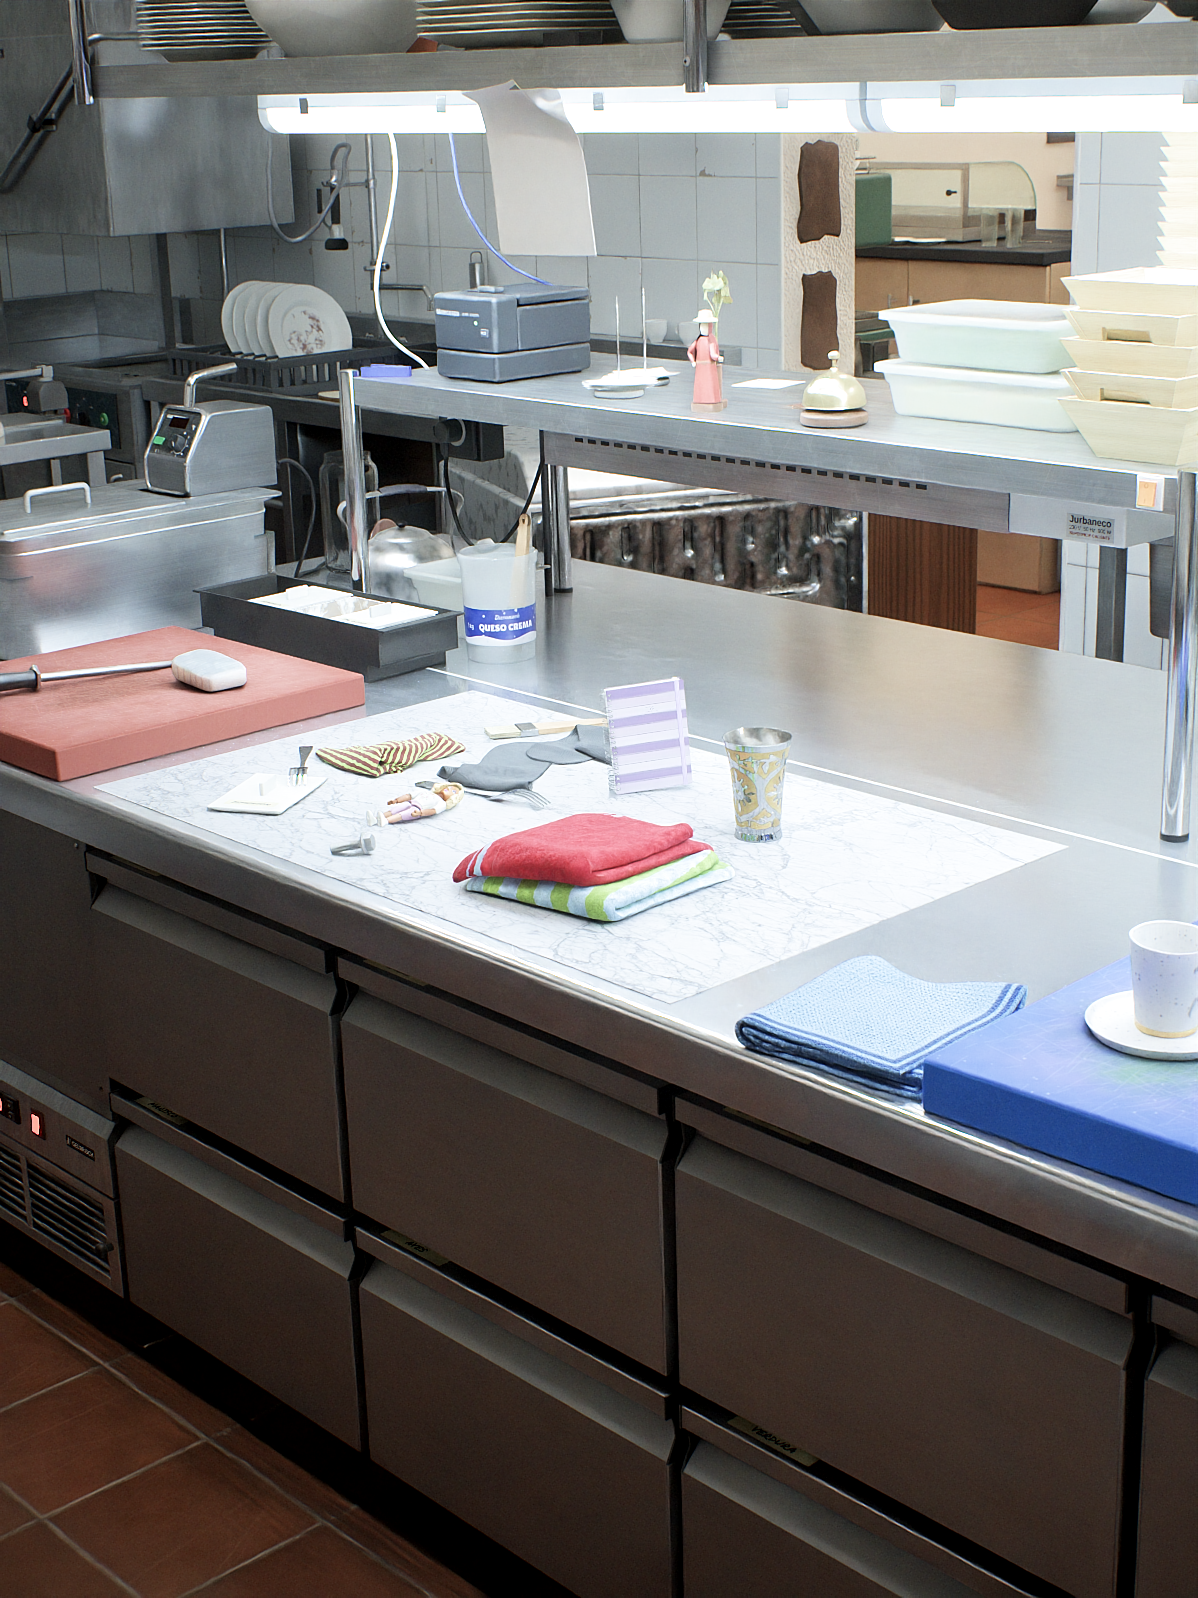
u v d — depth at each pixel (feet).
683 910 8.129
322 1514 9.394
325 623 11.432
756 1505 7.500
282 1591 8.923
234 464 12.763
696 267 19.085
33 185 21.850
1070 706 10.535
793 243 18.416
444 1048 8.248
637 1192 7.560
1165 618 14.487
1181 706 8.519
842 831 8.911
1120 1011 6.721
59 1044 10.483
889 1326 6.824
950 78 7.282
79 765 9.897
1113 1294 6.158
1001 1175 6.304
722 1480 7.618
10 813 10.321
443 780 9.706
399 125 10.804
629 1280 7.699
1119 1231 6.042
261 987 9.002
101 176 20.955
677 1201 7.420
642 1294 7.664
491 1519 8.655
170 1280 10.123
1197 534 8.329
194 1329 10.062
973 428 9.581
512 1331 8.272
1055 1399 6.399
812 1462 7.314
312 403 19.532
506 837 8.376
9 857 10.426
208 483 12.673
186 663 10.705
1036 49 7.026
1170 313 8.385
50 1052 10.568
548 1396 8.199
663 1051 7.238
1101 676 11.025
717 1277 7.357
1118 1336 6.243
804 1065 6.853
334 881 8.540
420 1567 9.042
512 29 8.781
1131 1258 6.032
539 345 11.484
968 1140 6.380
